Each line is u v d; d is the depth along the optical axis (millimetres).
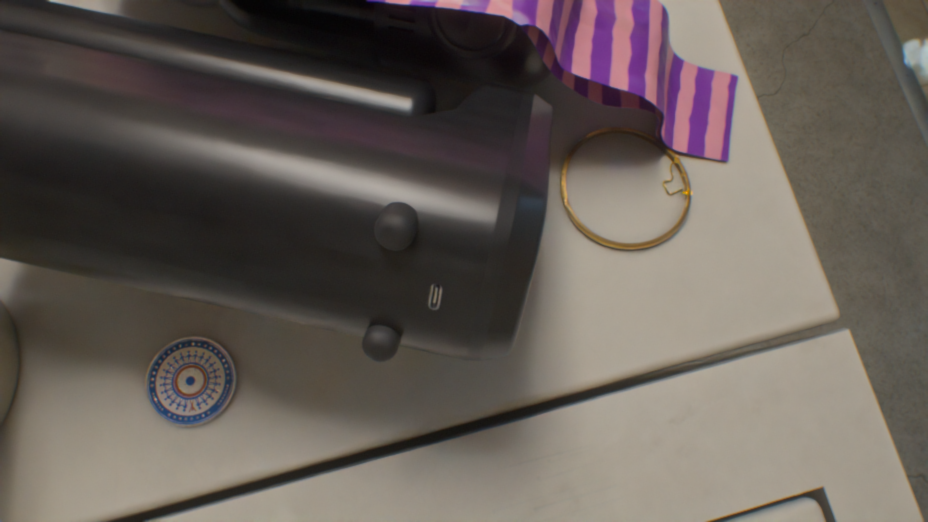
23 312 302
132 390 297
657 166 333
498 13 245
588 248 321
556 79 341
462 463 296
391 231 178
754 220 329
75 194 192
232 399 298
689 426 305
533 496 295
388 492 292
